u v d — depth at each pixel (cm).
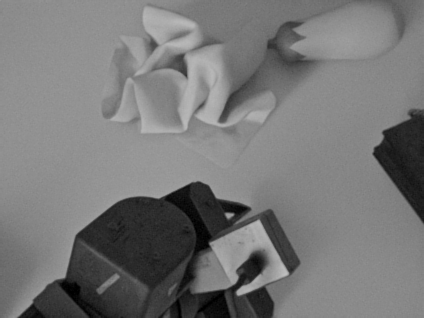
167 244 58.3
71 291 59.8
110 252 56.6
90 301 59.2
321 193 107.5
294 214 106.1
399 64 117.1
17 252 102.9
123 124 111.6
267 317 66.3
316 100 114.0
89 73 115.2
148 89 106.4
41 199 106.3
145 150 109.9
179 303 64.2
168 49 109.7
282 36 113.5
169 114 108.8
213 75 106.2
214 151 109.3
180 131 109.2
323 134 111.6
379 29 111.0
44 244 103.5
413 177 103.4
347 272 102.6
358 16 111.4
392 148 105.1
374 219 106.0
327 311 100.3
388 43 112.2
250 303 65.8
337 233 105.0
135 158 109.3
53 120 111.7
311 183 108.2
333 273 102.5
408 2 122.1
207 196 66.4
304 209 106.4
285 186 107.9
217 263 60.8
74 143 110.1
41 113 112.1
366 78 115.9
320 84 115.2
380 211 106.5
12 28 118.5
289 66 116.5
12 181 107.4
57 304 59.1
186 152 109.9
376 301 101.0
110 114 111.4
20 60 116.0
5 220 104.8
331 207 106.6
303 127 112.0
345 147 110.7
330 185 108.1
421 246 104.4
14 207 105.7
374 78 115.9
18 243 103.5
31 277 101.5
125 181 107.7
